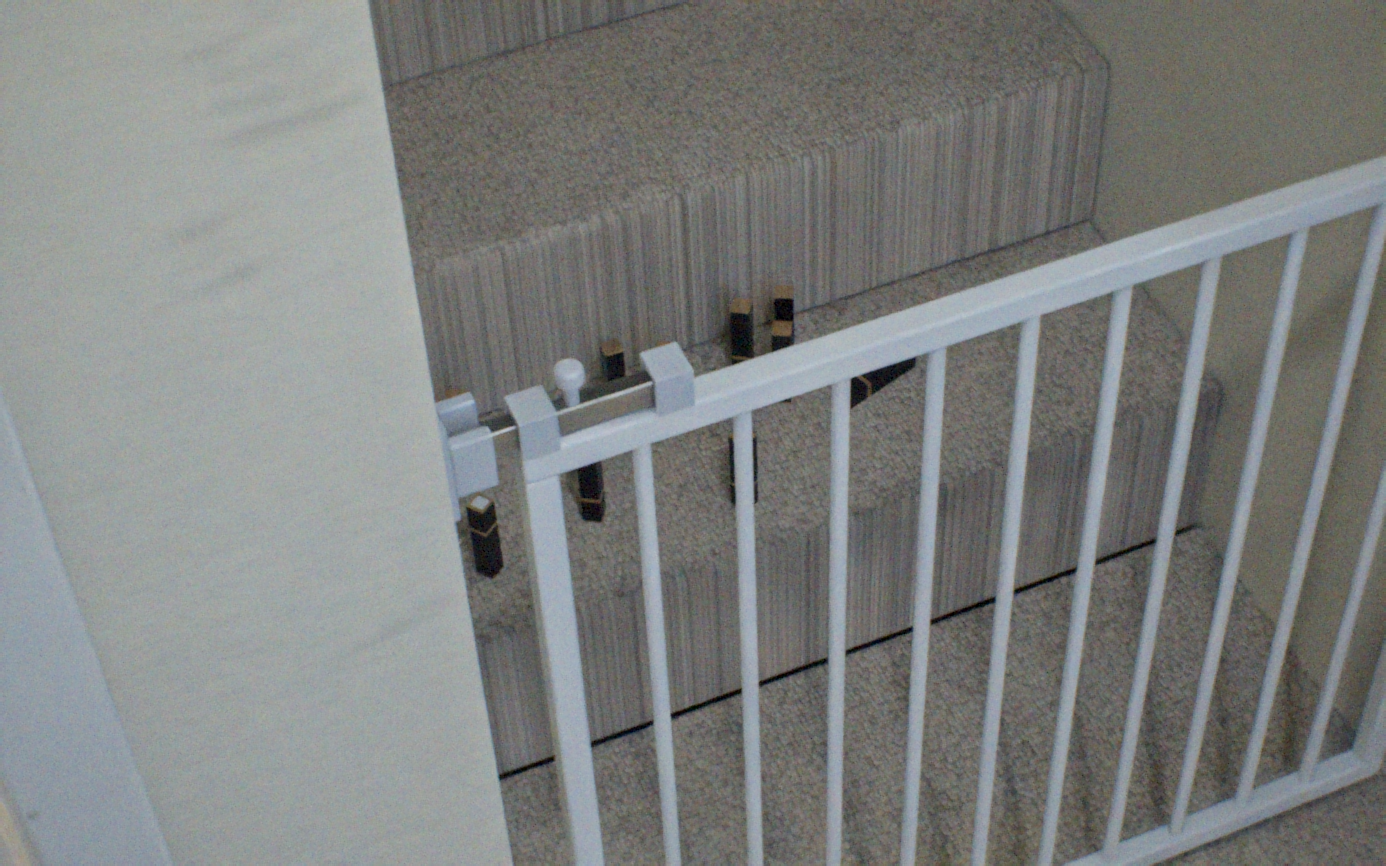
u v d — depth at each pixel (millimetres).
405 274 1125
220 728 1302
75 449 1118
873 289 2178
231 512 1189
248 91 1016
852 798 2032
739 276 2087
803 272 2117
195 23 981
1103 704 2089
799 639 2088
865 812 2022
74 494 1138
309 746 1344
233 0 981
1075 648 1649
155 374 1106
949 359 2115
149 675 1249
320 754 1353
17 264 1030
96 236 1037
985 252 2207
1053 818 1806
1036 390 2086
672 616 1991
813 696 2106
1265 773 2035
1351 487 1931
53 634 1177
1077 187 2184
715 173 2006
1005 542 1529
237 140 1032
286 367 1136
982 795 1741
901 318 1343
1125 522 2166
